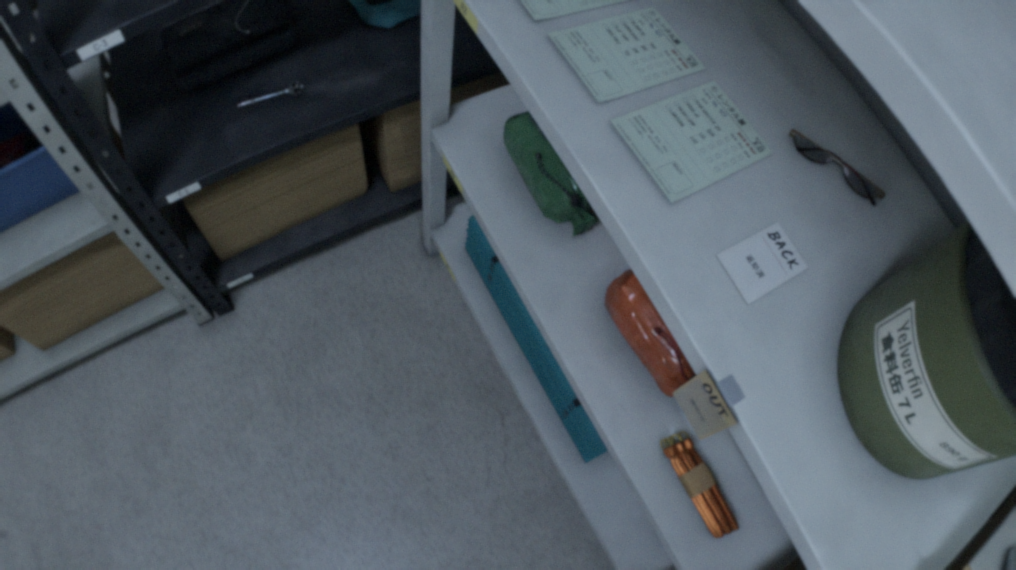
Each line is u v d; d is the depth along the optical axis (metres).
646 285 0.584
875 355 0.487
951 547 0.488
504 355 1.269
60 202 0.899
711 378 0.540
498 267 1.193
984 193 0.234
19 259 0.848
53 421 1.199
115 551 1.112
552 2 0.690
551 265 0.959
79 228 0.886
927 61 0.247
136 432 1.228
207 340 1.338
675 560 0.813
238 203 1.149
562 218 0.949
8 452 1.146
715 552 0.812
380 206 1.379
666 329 0.843
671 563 1.134
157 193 0.928
